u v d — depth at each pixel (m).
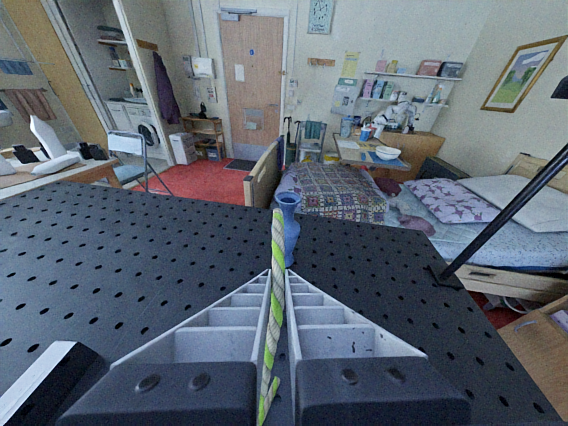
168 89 2.572
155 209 0.612
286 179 1.308
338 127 3.029
